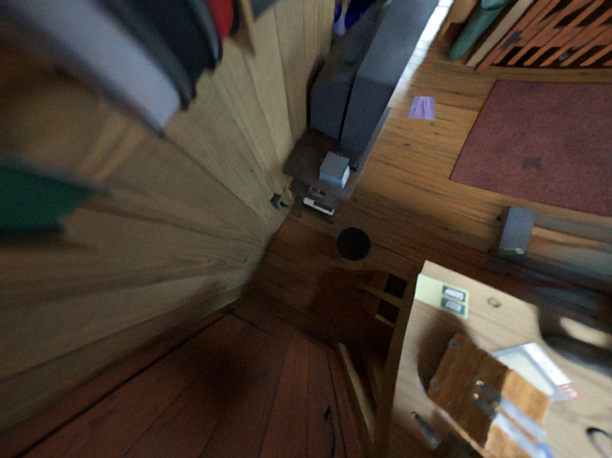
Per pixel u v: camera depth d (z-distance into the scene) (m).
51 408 0.437
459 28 1.909
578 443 0.541
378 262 1.357
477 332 0.585
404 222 1.448
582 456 0.537
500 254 1.251
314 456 0.536
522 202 1.475
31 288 0.312
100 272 0.365
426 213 1.459
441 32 1.857
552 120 1.633
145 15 0.185
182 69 0.212
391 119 1.704
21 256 0.185
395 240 1.401
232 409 0.525
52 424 0.419
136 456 0.405
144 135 0.307
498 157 1.569
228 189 0.576
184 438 0.443
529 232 1.289
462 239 1.403
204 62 0.241
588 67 2.009
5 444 0.395
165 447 0.424
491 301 0.607
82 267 0.340
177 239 0.474
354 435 0.666
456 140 1.629
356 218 1.451
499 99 1.704
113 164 0.292
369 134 0.751
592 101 1.657
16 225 0.175
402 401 0.541
